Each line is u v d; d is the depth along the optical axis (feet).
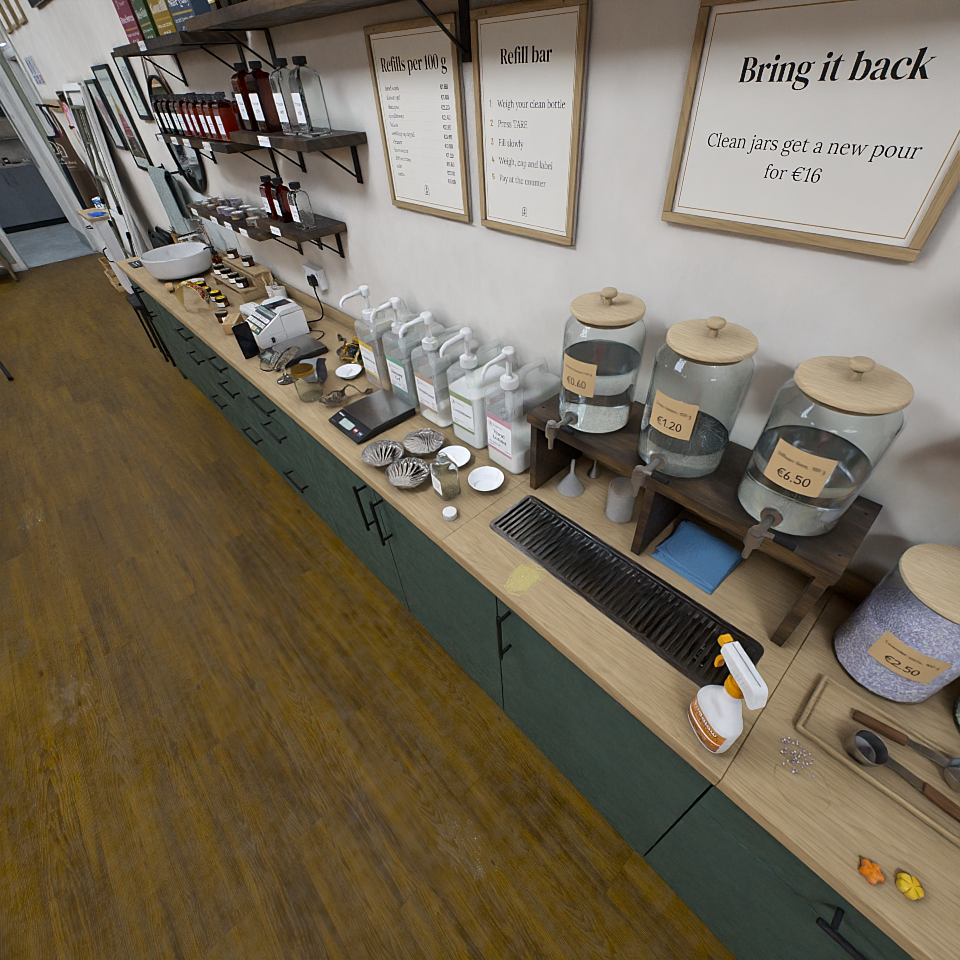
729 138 2.434
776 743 2.571
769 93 2.233
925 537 2.713
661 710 2.729
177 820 4.941
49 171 19.929
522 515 4.059
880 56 1.925
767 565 3.443
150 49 5.603
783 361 2.805
